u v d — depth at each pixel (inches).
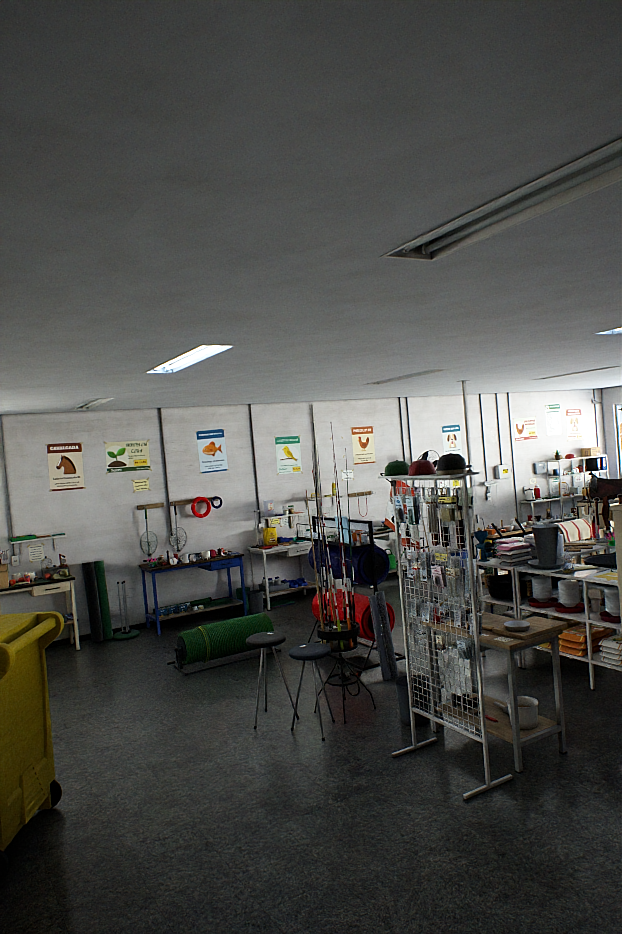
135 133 60.68
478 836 147.57
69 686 273.63
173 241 91.39
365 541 257.41
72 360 183.65
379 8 46.15
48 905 136.56
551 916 121.47
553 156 73.73
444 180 77.94
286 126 61.77
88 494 346.91
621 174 81.41
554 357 281.69
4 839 146.40
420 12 46.95
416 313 158.07
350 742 199.82
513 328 193.50
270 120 60.40
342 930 122.43
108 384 244.06
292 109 58.79
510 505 496.72
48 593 320.02
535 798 160.86
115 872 145.73
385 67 53.46
